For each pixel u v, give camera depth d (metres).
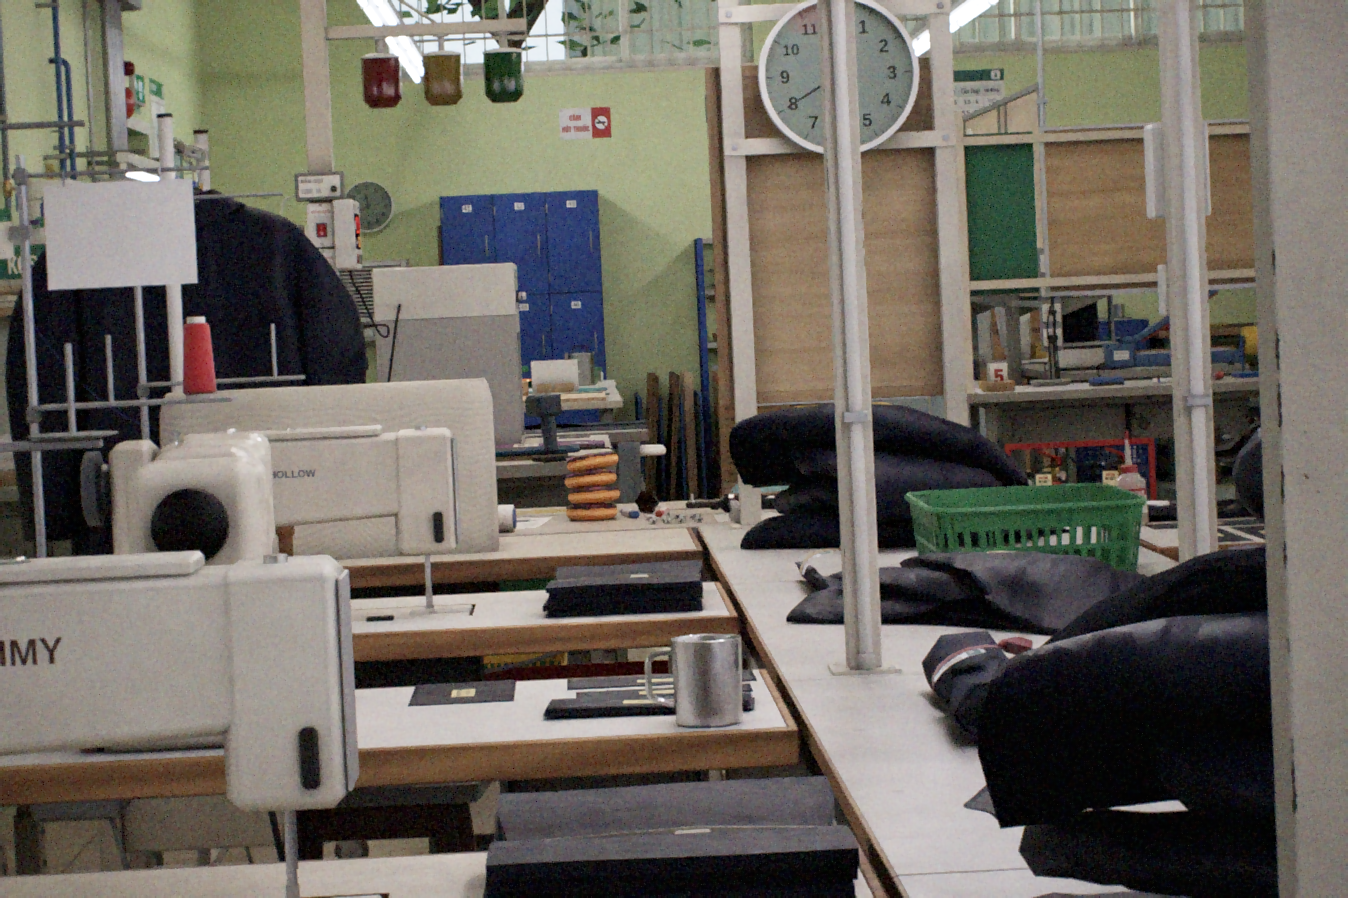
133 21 16.306
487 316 9.013
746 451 5.875
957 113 11.579
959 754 3.205
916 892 2.494
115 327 6.583
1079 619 2.166
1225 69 19.537
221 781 3.436
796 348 6.380
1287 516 1.463
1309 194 1.457
